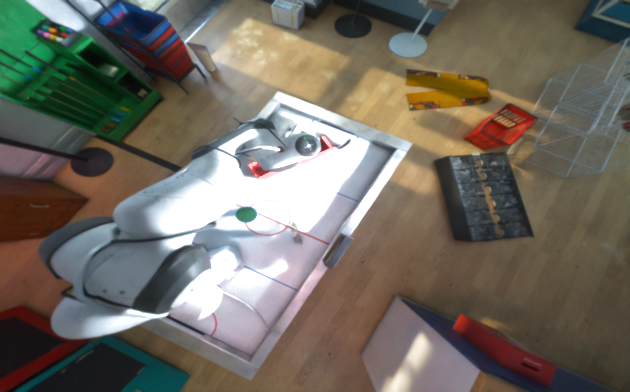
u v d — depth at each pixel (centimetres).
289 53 187.4
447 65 185.8
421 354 104.7
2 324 129.9
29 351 122.0
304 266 81.4
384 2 179.4
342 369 141.7
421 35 191.5
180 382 131.0
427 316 121.9
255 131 41.0
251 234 83.6
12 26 105.9
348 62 185.9
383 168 86.0
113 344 136.9
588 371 142.1
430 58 187.0
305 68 184.6
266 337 73.9
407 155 170.1
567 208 162.6
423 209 162.0
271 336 73.7
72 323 22.4
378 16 191.9
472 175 152.1
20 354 118.8
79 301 21.9
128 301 21.2
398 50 186.3
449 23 194.1
